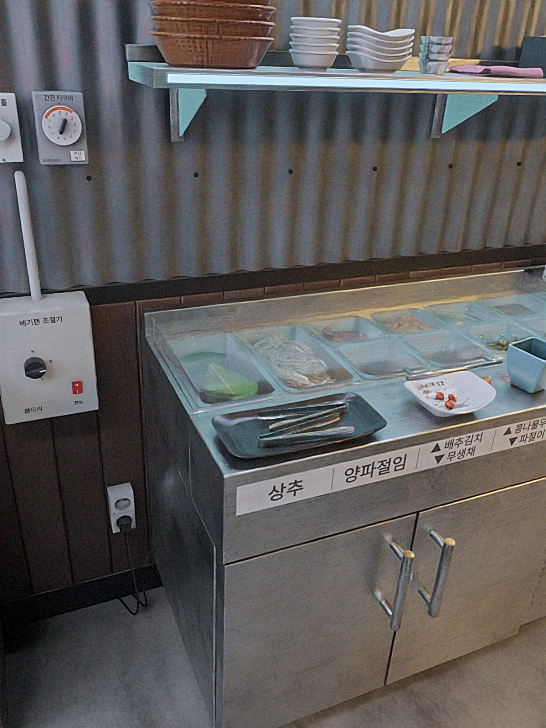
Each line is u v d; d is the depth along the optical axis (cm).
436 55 132.7
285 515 110.0
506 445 125.9
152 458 159.4
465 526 132.9
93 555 173.6
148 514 175.1
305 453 107.3
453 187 168.8
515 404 125.5
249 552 110.5
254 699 130.4
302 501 110.1
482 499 131.0
